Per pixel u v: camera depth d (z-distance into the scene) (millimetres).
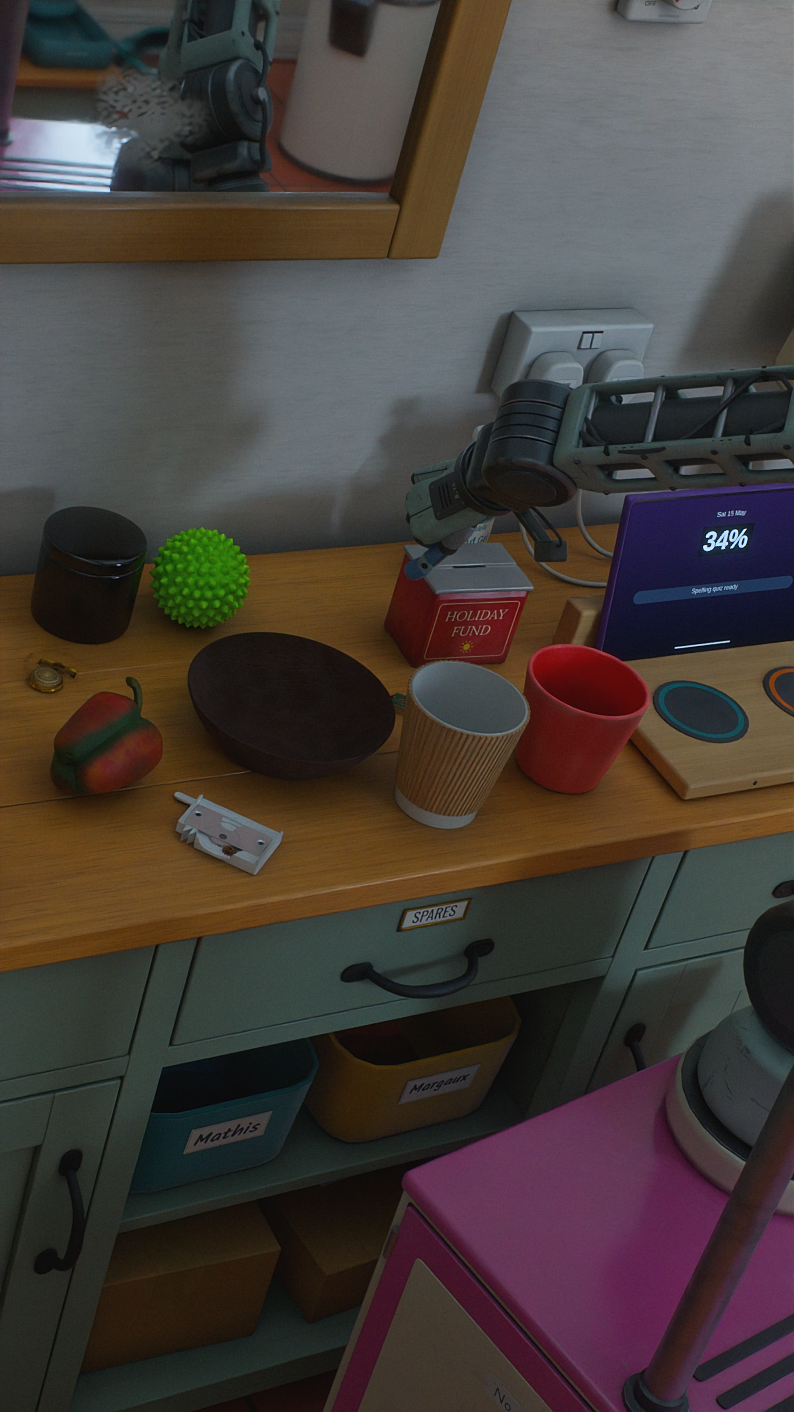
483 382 2314
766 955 1946
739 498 2246
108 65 1887
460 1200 1925
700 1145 2008
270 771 1975
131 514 2201
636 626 2250
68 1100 1954
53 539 2049
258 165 2015
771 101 2269
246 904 1872
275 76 1969
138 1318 2291
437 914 2039
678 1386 1775
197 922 1855
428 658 2187
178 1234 2305
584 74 2140
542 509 2466
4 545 2151
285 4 1931
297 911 1907
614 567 2205
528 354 2269
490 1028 2369
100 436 2128
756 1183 1655
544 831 2042
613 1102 2062
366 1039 2393
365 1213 2463
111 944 1822
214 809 1943
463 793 1979
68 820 1896
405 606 2191
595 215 2250
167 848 1899
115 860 1872
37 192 1927
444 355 2267
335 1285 2406
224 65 1938
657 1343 1856
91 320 2045
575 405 1892
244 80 1956
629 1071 2353
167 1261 2275
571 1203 1953
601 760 2068
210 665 2049
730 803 2145
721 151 2278
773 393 1803
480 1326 1896
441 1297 1926
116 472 2162
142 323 2073
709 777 2133
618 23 2123
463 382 2301
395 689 2155
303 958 1988
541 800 2077
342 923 1985
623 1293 1889
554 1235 1920
